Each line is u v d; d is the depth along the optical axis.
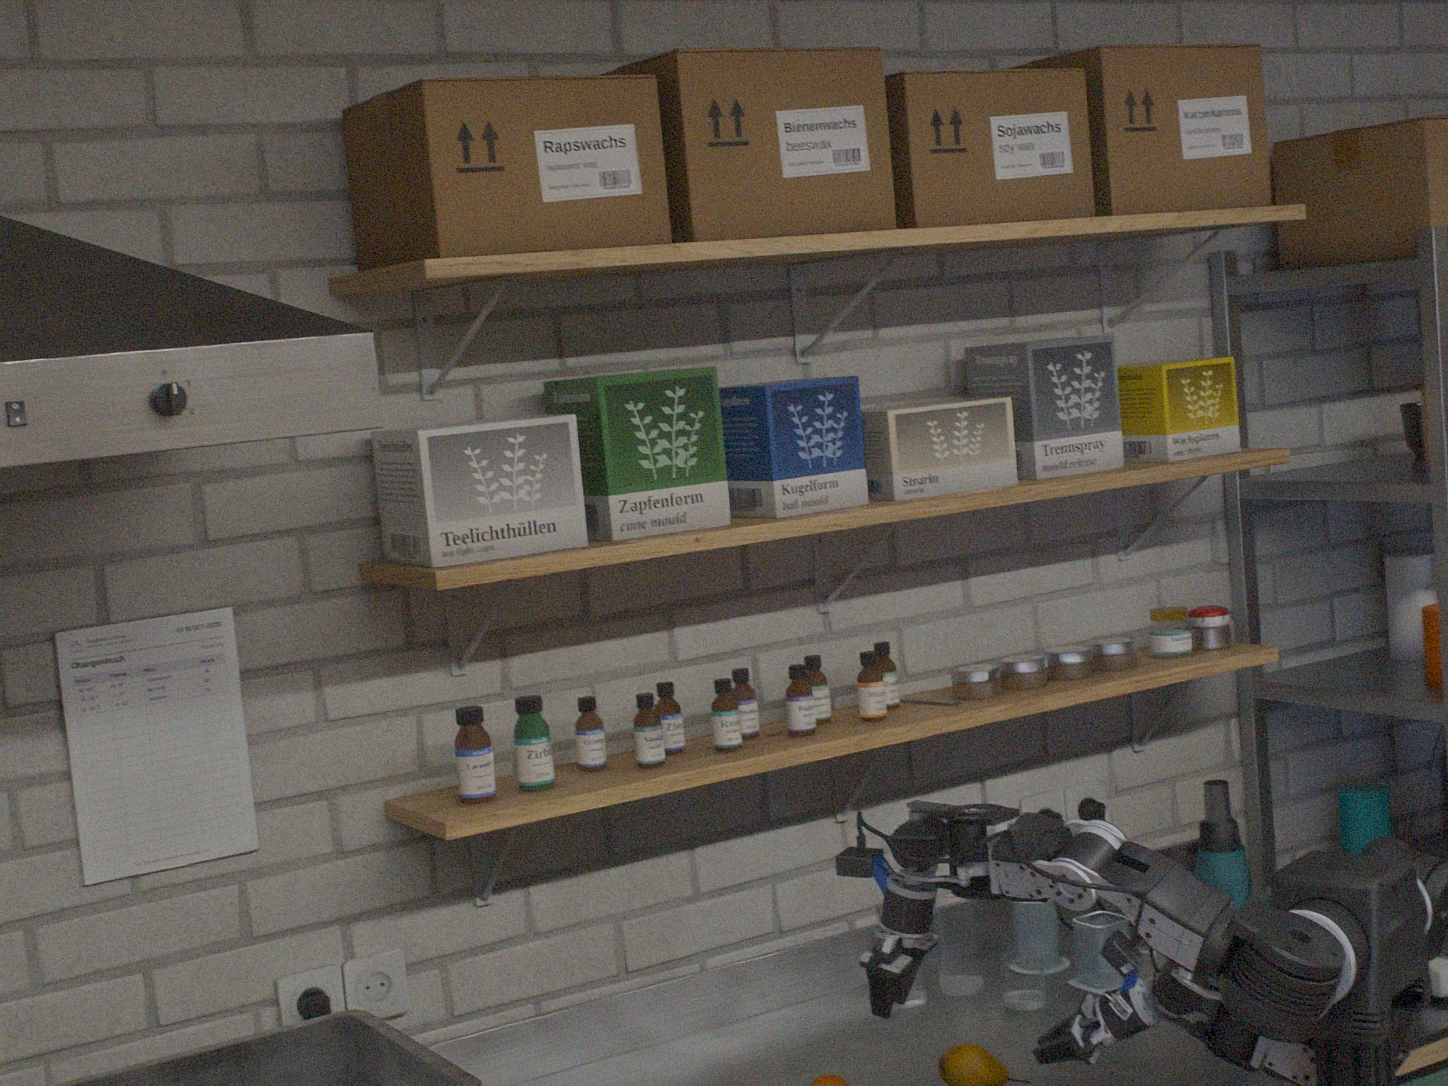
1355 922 2.104
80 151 2.422
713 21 2.848
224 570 2.527
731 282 2.879
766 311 2.908
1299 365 3.443
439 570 2.418
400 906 2.664
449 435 2.456
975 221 2.742
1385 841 2.294
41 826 2.428
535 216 2.416
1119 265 3.239
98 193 2.434
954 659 3.099
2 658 2.397
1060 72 2.806
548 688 2.760
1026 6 3.126
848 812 3.003
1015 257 3.132
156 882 2.500
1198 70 2.932
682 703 2.863
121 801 2.467
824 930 3.000
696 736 2.875
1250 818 3.403
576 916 2.792
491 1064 2.718
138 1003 2.493
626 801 2.603
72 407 1.816
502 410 2.709
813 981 2.973
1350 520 3.517
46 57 2.400
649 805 2.843
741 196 2.557
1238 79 2.972
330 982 2.605
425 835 2.678
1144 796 3.303
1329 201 3.203
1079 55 2.879
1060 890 2.141
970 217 2.737
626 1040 2.820
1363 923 2.103
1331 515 3.493
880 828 3.040
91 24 2.424
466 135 2.368
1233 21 3.341
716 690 2.745
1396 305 3.554
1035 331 3.159
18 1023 2.422
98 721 2.449
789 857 2.963
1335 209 3.195
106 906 2.472
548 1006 2.776
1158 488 3.294
